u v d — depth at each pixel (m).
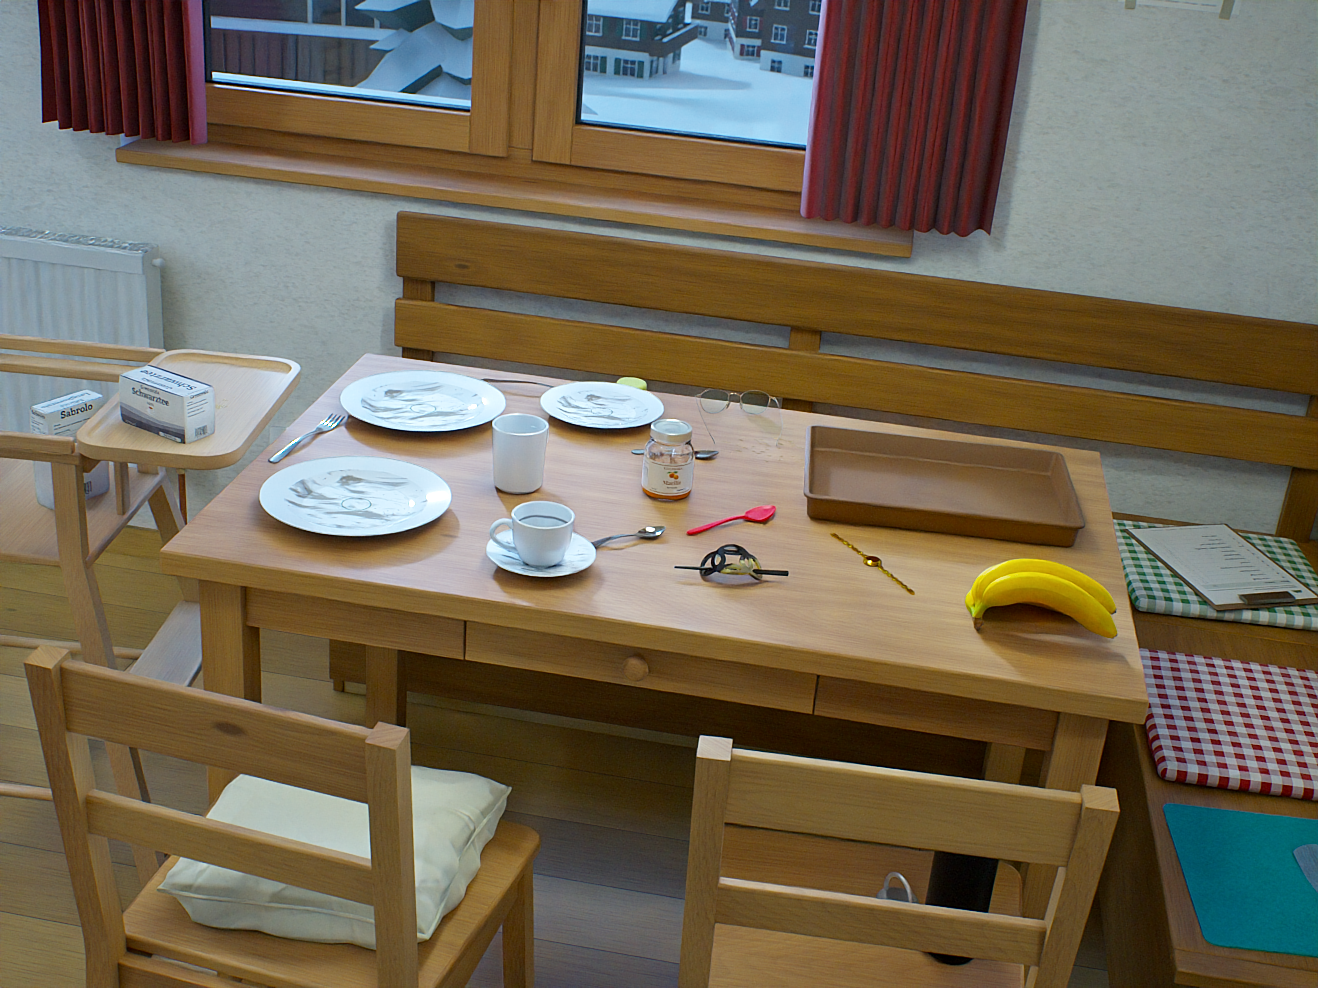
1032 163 2.989
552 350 3.222
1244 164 2.927
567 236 3.124
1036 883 2.100
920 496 2.419
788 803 1.579
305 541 2.134
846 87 2.903
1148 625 2.779
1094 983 2.589
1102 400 3.077
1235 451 3.073
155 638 2.742
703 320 3.215
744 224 3.096
